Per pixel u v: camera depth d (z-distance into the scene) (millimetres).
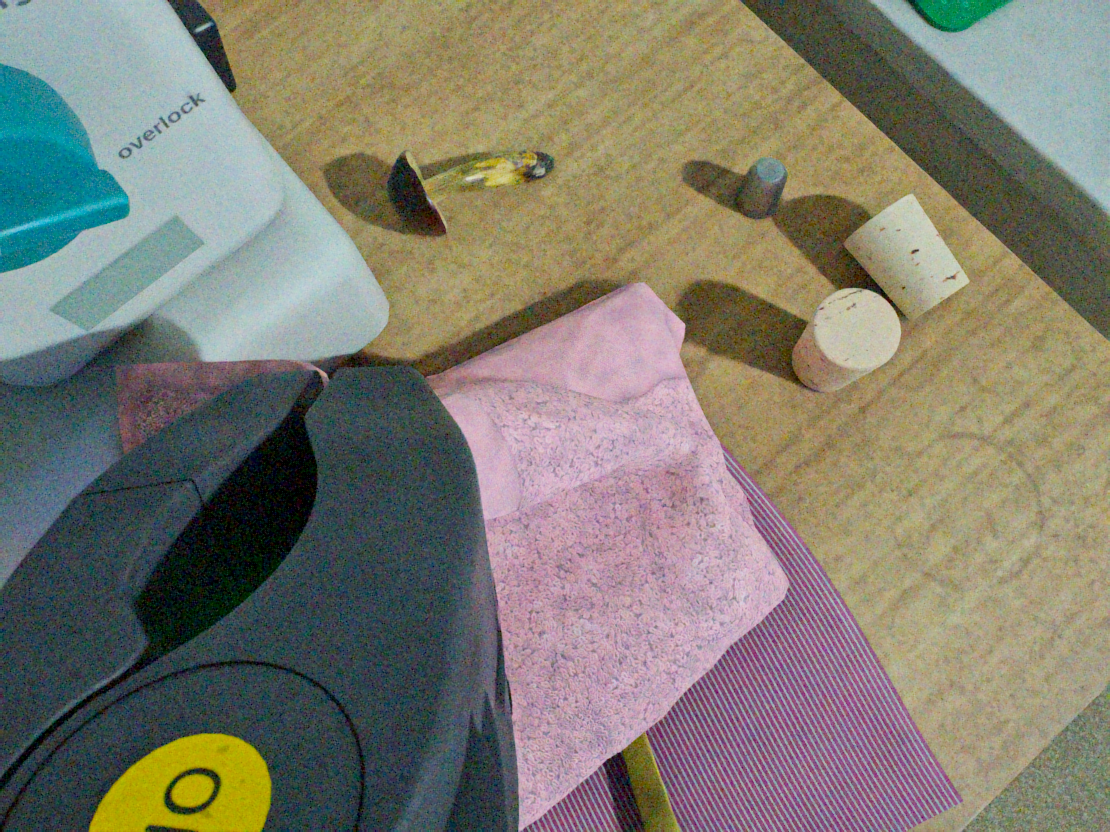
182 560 127
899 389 314
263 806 84
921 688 289
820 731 286
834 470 307
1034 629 292
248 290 251
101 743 91
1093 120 336
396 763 87
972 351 316
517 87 348
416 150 343
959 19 345
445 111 347
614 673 265
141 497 125
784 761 285
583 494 284
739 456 310
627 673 265
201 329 249
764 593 277
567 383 293
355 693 94
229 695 95
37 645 102
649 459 274
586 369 294
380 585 107
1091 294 377
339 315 277
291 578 109
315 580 108
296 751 89
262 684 96
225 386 213
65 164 160
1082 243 361
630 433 258
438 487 123
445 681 95
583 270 329
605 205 335
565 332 299
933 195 331
